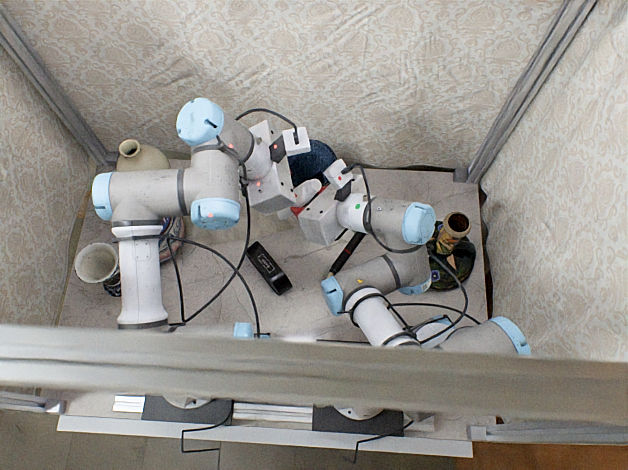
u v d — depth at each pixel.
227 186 0.634
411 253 0.780
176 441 1.675
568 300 0.793
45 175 1.069
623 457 0.758
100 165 1.258
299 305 1.122
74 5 0.853
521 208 0.972
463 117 1.057
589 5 0.727
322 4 0.804
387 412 1.001
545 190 0.877
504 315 1.028
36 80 0.966
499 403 0.255
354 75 0.963
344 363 0.264
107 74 1.013
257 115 1.101
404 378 0.267
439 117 1.066
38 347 0.271
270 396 0.259
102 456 1.661
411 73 0.928
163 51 0.926
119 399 1.022
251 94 1.034
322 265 1.156
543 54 0.820
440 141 1.148
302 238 1.182
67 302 1.131
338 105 1.050
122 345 0.269
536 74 0.864
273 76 0.983
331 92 1.009
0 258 0.918
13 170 0.961
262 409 1.012
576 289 0.767
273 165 0.761
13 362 0.266
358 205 0.804
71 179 1.164
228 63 0.942
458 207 1.207
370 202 0.763
